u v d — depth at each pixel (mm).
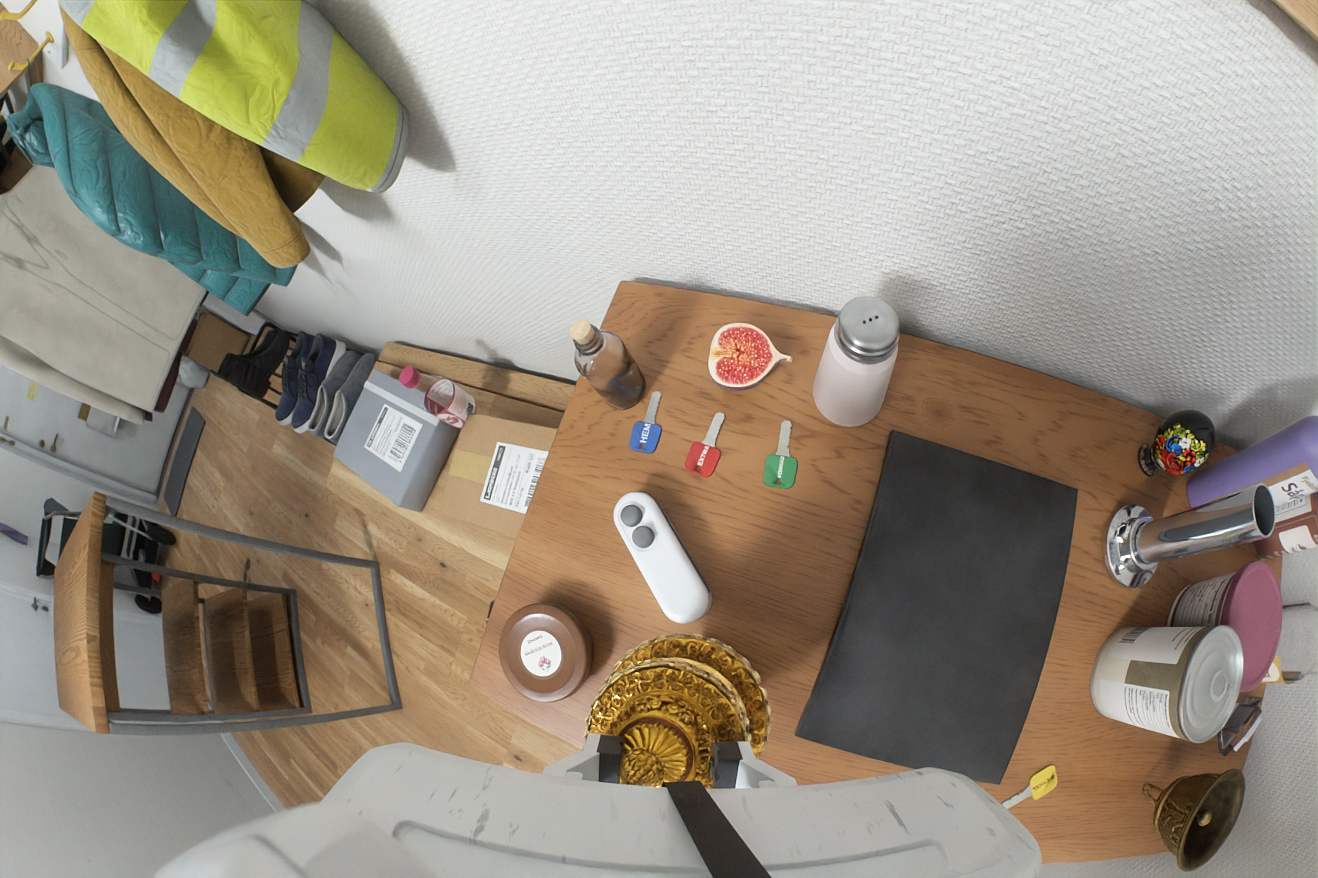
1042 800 196
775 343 375
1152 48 72
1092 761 192
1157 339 212
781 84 203
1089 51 98
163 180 301
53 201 300
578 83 241
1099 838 158
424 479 807
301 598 1416
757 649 302
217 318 1913
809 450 339
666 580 307
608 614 336
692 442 365
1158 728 135
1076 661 228
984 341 331
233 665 1108
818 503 325
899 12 136
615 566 347
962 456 297
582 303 548
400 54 231
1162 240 151
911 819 89
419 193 407
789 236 321
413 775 101
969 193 214
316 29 175
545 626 319
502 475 711
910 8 131
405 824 80
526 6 188
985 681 241
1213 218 111
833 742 257
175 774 827
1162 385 244
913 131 195
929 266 287
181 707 859
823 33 164
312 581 1425
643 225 369
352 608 1339
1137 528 222
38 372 368
